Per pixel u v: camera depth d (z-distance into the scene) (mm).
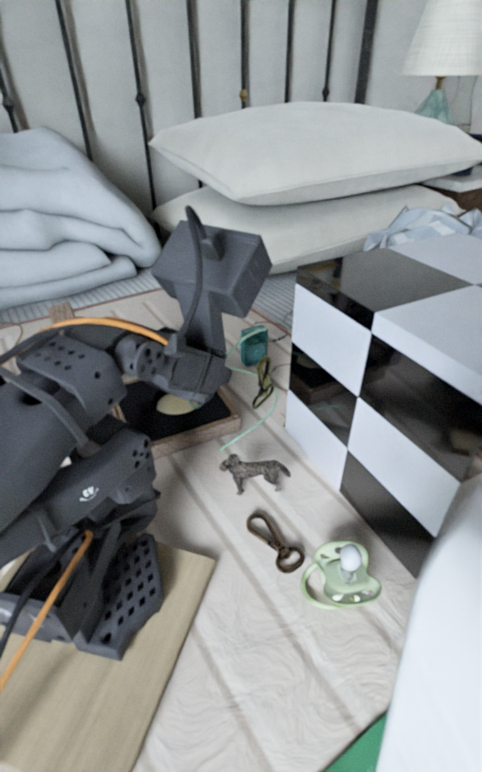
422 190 924
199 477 412
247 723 256
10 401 219
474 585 78
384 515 339
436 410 257
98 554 275
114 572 308
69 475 232
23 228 650
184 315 289
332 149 696
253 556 344
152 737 251
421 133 779
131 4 836
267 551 347
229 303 263
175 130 834
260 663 282
